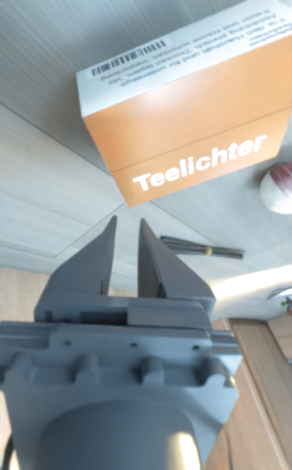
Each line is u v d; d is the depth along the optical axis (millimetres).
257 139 147
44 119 157
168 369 76
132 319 75
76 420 69
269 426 835
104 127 118
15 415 72
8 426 221
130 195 164
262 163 242
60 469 60
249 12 120
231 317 1078
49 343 67
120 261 356
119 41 131
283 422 881
